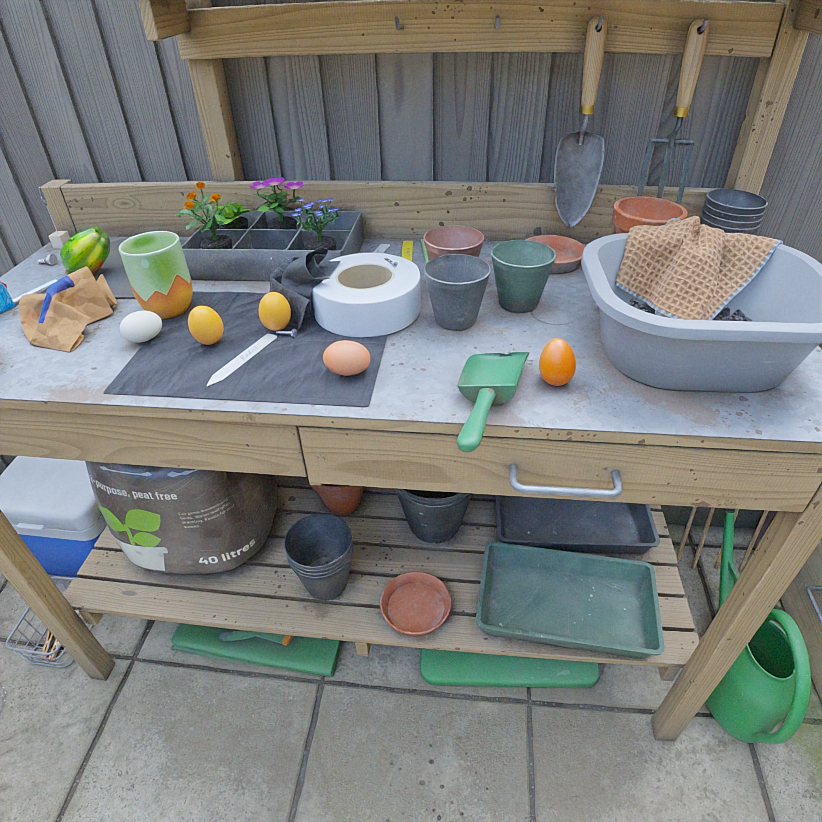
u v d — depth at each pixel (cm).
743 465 63.8
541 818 104.2
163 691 124.8
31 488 137.3
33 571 103.0
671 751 112.3
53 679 126.9
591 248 72.8
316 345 76.5
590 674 122.8
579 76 89.9
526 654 105.7
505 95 93.2
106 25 92.3
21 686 125.6
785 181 95.9
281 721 119.6
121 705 122.4
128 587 118.4
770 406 64.6
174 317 83.5
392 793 108.5
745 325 57.7
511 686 123.3
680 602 112.3
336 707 121.7
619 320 61.1
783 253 71.9
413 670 127.9
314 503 135.6
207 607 114.5
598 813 104.5
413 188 97.8
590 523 128.1
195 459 74.7
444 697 123.1
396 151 100.9
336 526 114.5
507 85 92.1
